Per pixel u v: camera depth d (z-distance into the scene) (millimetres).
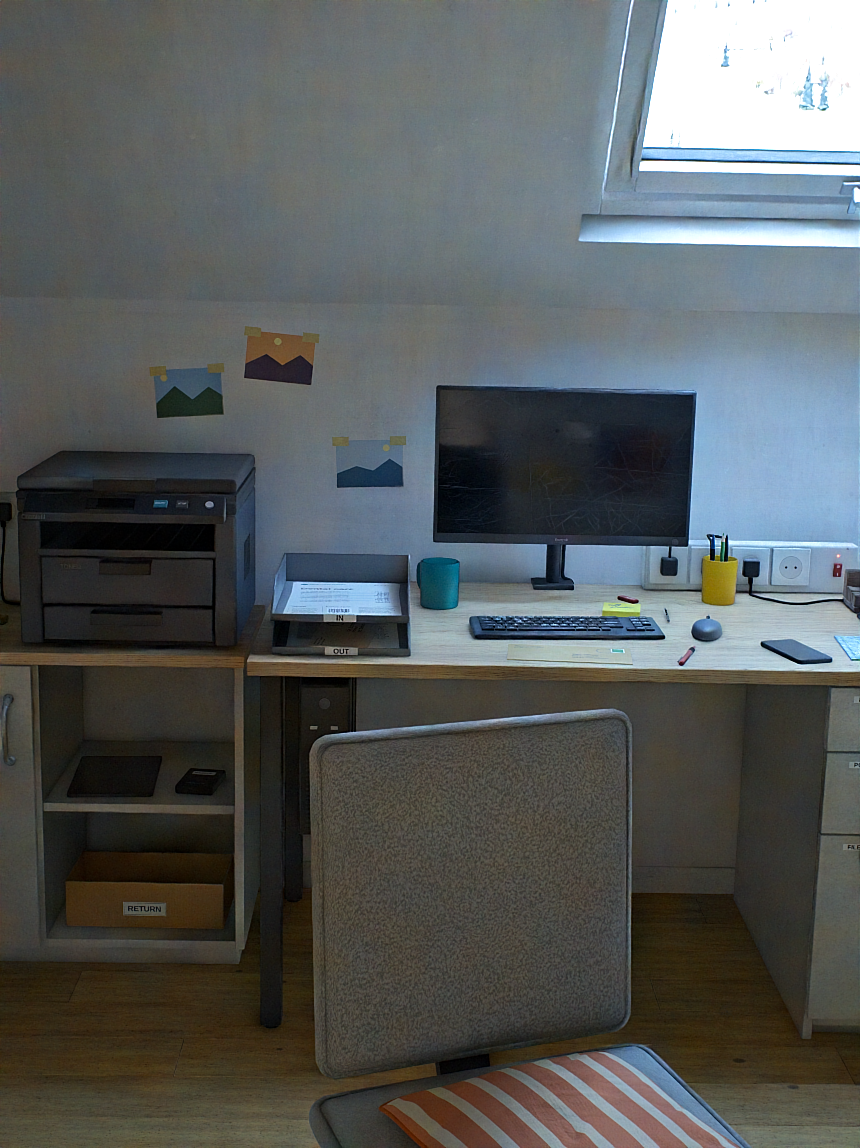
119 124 3085
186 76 2988
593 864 2057
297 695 3569
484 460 3345
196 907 3351
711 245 3343
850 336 3523
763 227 3369
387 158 3151
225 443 3556
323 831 1933
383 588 3197
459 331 3512
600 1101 1855
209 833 3703
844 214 3370
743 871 3635
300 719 2983
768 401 3550
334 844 1932
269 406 3541
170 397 3533
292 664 2893
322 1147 1897
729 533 3609
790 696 3224
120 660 3156
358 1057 1977
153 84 3004
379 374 3529
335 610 2999
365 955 1959
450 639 3079
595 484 3358
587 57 2946
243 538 3294
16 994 3202
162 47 2934
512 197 3235
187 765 3491
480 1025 2025
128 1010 3145
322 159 3155
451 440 3336
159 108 3052
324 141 3117
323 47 2931
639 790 3729
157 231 3320
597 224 3364
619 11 2951
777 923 3300
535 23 2884
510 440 3337
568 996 2067
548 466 3349
